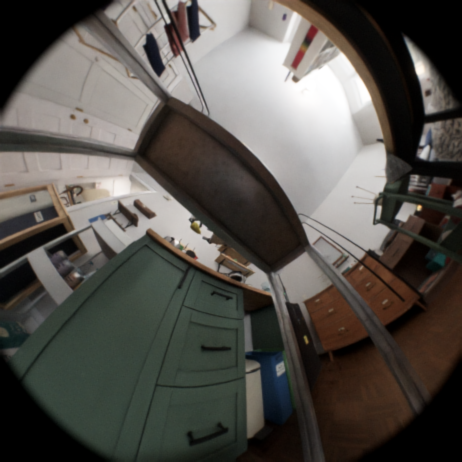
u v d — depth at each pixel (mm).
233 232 368
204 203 311
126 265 194
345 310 355
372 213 534
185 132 175
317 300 711
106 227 223
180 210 1554
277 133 1139
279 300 285
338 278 164
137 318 118
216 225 313
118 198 605
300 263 1667
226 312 341
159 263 316
